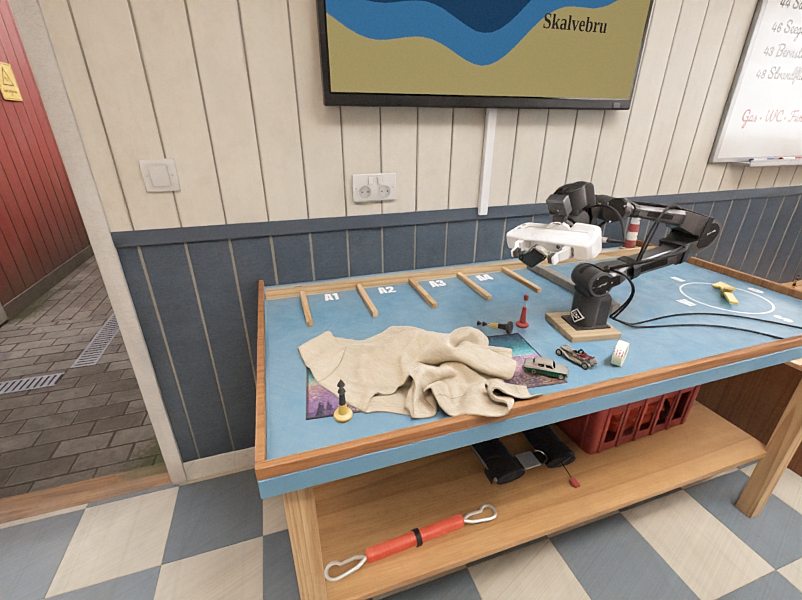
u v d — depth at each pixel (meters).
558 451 1.203
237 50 1.012
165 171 1.053
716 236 0.923
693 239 0.932
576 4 1.183
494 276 1.361
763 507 1.338
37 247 3.096
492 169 1.370
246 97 1.059
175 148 1.054
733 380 1.684
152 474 1.504
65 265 3.454
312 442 0.652
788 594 1.124
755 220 1.921
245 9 0.984
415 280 1.316
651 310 1.115
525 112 1.325
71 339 2.444
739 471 1.521
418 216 1.345
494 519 1.047
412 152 1.259
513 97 1.237
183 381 1.323
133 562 1.203
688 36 1.405
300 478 0.604
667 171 1.623
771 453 1.252
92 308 2.857
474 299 1.183
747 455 1.250
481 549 0.974
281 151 1.138
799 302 1.166
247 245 1.213
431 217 1.362
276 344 0.941
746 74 1.530
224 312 1.273
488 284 1.294
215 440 1.453
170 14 0.943
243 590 1.131
